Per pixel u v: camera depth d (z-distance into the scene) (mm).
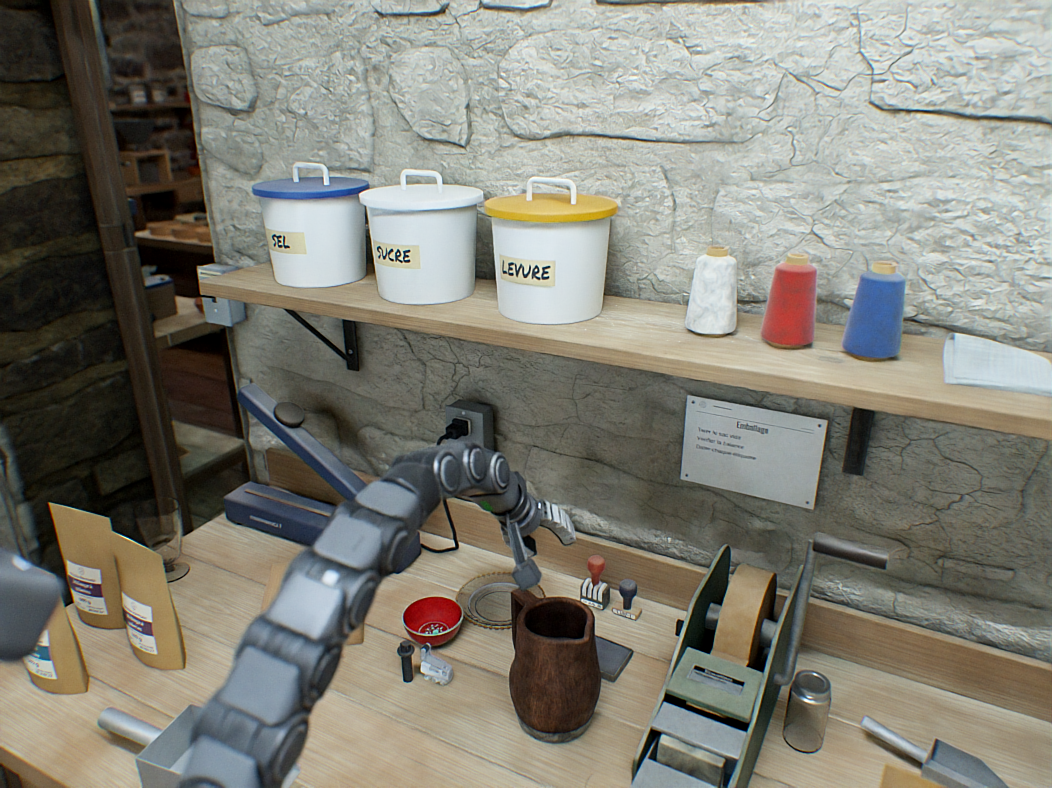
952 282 1006
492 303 1188
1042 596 1096
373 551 606
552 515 919
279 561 1495
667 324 1088
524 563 831
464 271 1191
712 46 1046
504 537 931
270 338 1642
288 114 1419
